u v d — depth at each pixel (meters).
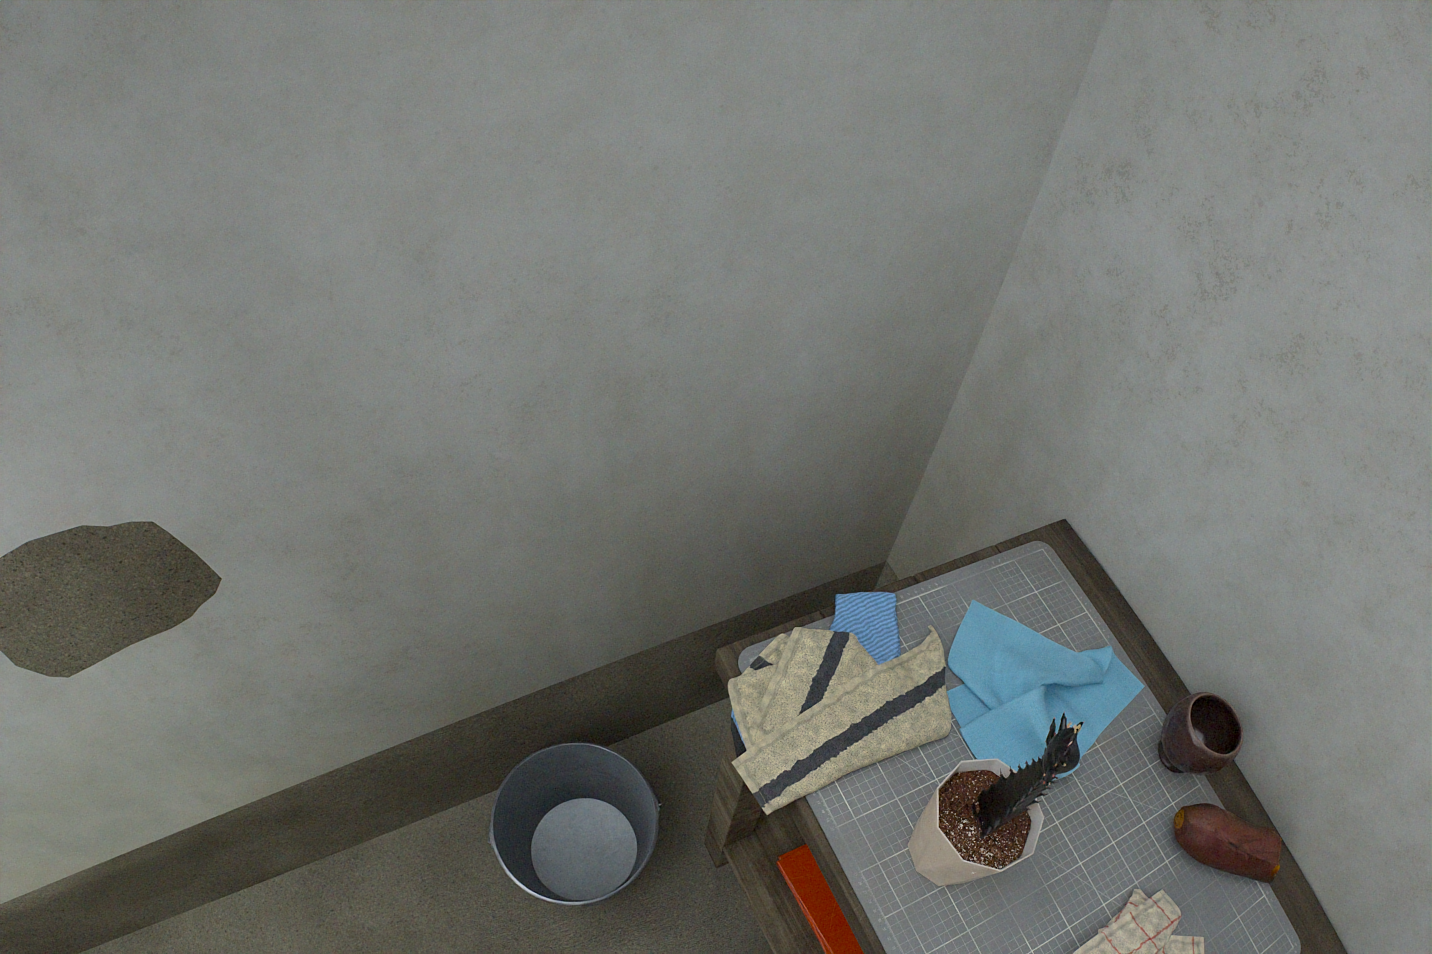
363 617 0.917
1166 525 0.828
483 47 0.442
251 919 1.370
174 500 0.630
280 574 0.784
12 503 0.525
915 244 0.799
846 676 0.810
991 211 0.796
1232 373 0.669
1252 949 0.725
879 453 1.145
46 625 0.647
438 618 0.995
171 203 0.421
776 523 1.186
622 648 1.300
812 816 0.761
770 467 1.055
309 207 0.482
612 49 0.484
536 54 0.464
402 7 0.392
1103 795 0.796
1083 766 0.810
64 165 0.354
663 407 0.861
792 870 1.340
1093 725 0.834
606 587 1.123
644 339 0.761
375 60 0.415
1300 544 0.667
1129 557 0.903
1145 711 0.851
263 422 0.619
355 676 1.009
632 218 0.629
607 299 0.696
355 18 0.383
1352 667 0.651
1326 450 0.603
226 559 0.725
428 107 0.463
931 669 0.829
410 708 1.145
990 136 0.696
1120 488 0.875
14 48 0.278
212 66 0.361
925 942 0.709
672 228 0.657
